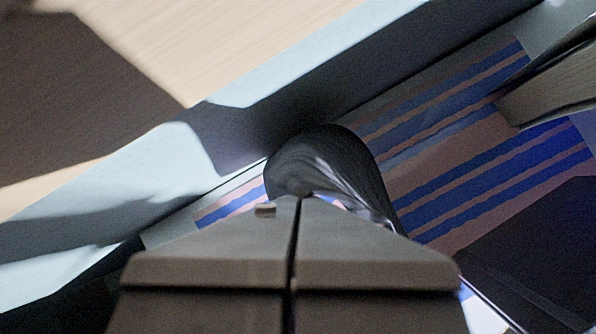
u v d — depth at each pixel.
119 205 0.287
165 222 0.429
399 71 0.355
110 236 0.379
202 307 0.059
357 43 0.223
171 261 0.063
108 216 0.301
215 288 0.060
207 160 0.297
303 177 0.160
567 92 0.267
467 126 0.385
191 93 0.141
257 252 0.066
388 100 0.399
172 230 0.427
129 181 0.245
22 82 0.089
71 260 0.391
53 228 0.255
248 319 0.057
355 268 0.061
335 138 0.302
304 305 0.059
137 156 0.211
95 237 0.348
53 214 0.228
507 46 0.384
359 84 0.322
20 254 0.272
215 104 0.199
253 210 0.113
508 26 0.385
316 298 0.060
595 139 0.369
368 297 0.060
